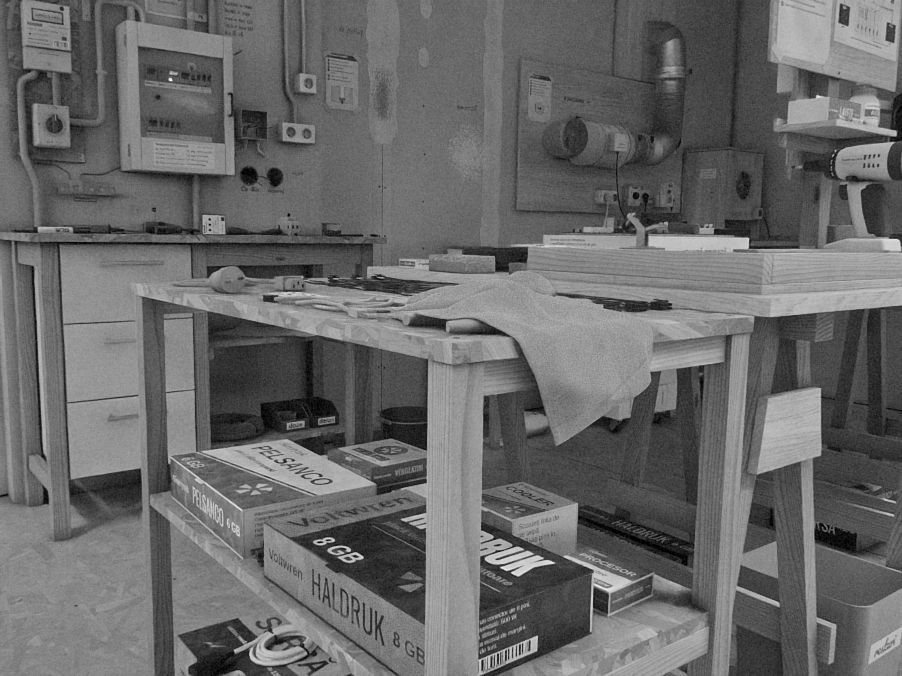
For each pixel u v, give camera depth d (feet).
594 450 10.886
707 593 3.079
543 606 2.712
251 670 4.013
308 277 10.122
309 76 9.754
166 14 8.814
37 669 5.287
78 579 6.650
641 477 6.406
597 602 3.052
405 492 3.680
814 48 5.753
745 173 14.748
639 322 2.581
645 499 6.193
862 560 4.768
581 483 9.429
